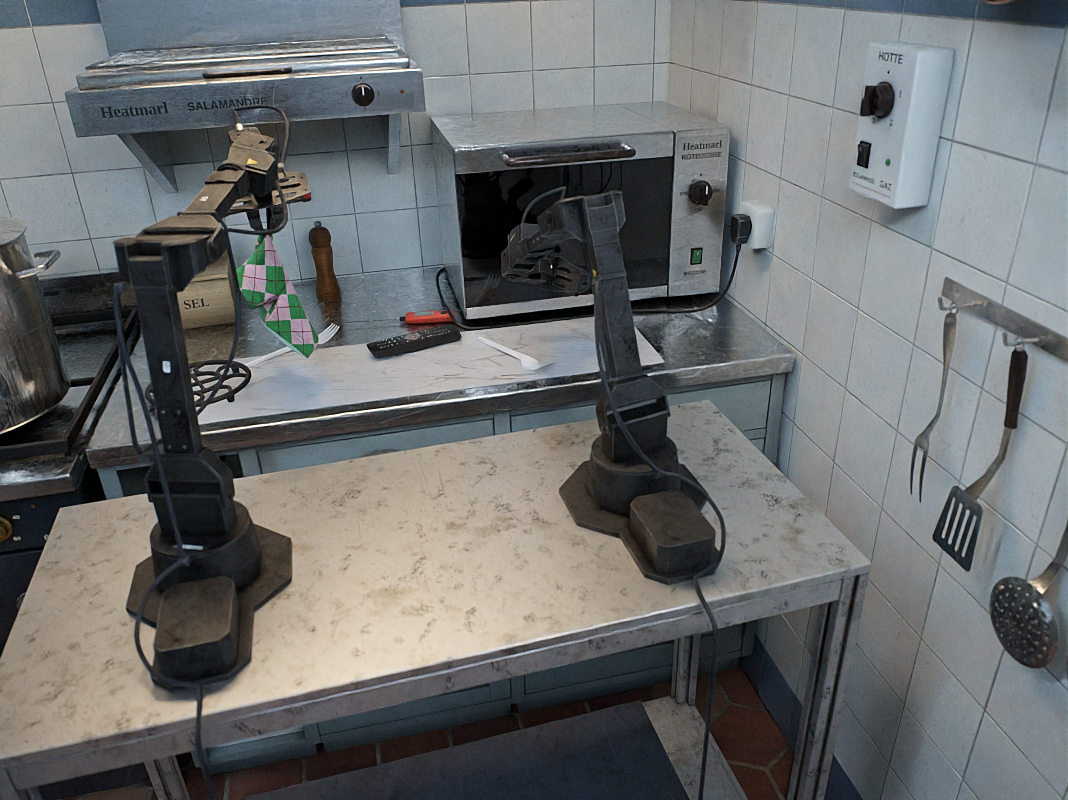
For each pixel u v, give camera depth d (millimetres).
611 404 1051
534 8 1883
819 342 1504
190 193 1893
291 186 1349
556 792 1485
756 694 1986
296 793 1498
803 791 1275
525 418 1533
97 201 1855
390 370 1563
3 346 1358
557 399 1501
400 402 1451
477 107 1952
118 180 1846
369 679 934
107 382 1647
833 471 1515
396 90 1486
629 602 1029
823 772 1262
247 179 1145
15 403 1394
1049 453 1010
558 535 1153
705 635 1905
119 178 1845
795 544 1118
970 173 1078
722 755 1672
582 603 1030
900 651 1378
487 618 1012
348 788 1505
